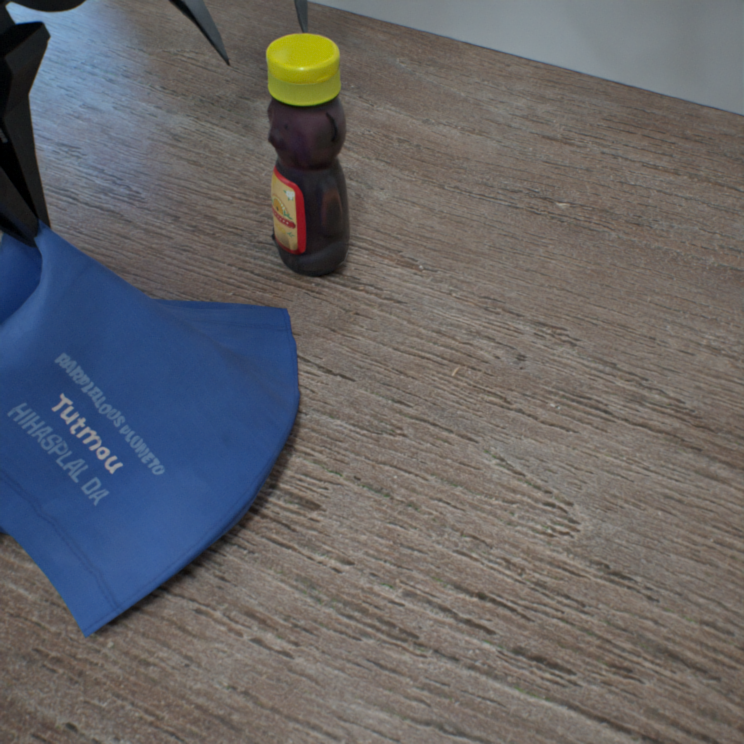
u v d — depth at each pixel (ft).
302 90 1.290
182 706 1.053
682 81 2.124
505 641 1.122
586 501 1.282
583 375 1.468
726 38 1.991
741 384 1.461
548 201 1.833
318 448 1.344
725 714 1.060
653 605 1.163
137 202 1.801
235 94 2.134
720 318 1.579
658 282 1.649
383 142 1.989
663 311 1.589
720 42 2.005
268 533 1.231
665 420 1.399
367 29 2.412
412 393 1.431
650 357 1.503
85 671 1.082
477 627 1.135
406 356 1.492
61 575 1.110
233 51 2.300
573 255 1.703
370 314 1.567
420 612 1.149
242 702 1.058
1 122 0.883
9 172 0.935
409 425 1.381
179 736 1.028
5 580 1.170
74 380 1.028
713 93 2.105
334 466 1.319
